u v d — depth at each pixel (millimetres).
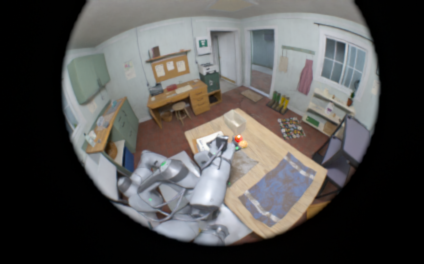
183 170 187
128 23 938
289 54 1802
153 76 1978
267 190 327
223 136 319
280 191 284
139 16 930
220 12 1868
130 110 1698
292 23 1411
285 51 1867
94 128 523
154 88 1918
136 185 159
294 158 483
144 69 1793
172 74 2224
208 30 2291
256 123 946
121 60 1362
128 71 1550
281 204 185
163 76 2111
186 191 148
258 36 5365
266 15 1862
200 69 2407
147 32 1524
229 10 1720
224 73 4195
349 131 241
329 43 1955
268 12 1657
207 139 819
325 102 1224
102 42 839
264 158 578
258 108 2415
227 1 1219
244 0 1148
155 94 1943
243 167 542
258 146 695
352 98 573
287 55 1858
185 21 1903
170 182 143
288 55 1835
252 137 795
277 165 486
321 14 733
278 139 710
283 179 363
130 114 1632
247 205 255
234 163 585
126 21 827
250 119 1012
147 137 1629
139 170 274
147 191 109
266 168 494
